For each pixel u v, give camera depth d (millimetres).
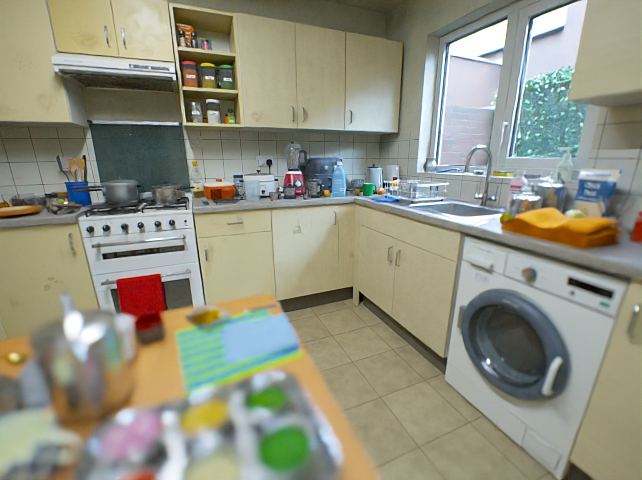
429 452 1203
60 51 1554
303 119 2146
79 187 1752
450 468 1138
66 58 1486
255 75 1970
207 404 514
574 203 1304
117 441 426
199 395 511
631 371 827
